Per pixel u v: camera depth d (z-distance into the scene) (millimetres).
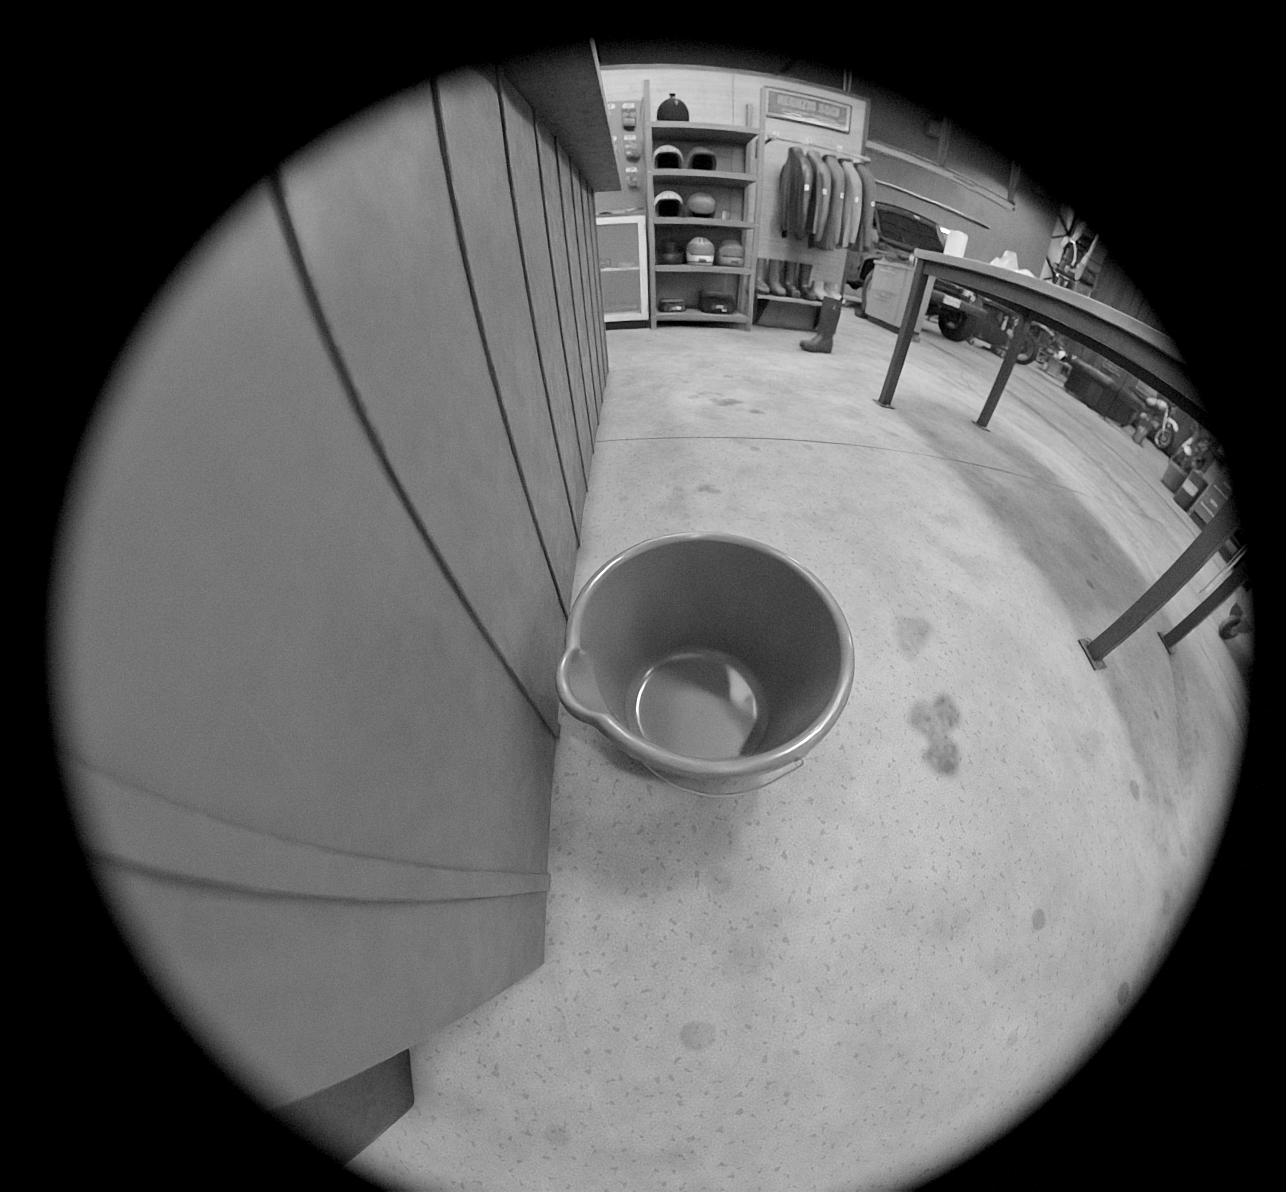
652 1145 247
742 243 2016
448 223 192
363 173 88
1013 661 651
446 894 221
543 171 367
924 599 756
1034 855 421
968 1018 296
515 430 413
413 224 152
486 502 353
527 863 407
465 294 254
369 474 179
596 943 424
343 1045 93
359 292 132
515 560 441
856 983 367
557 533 659
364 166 86
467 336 274
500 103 172
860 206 1368
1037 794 482
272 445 108
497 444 374
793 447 1156
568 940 425
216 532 87
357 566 175
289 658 128
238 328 71
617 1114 278
